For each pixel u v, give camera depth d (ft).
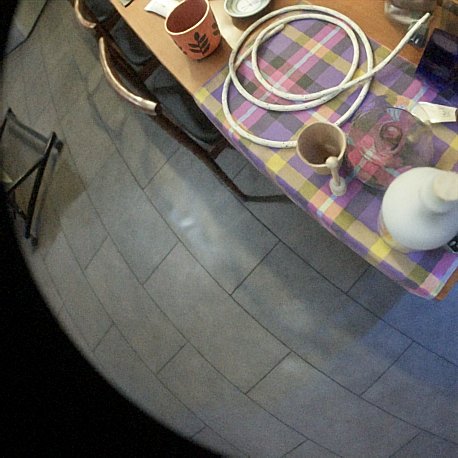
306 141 1.374
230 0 1.879
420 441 2.349
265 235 3.620
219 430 2.330
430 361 2.912
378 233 1.322
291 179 1.420
